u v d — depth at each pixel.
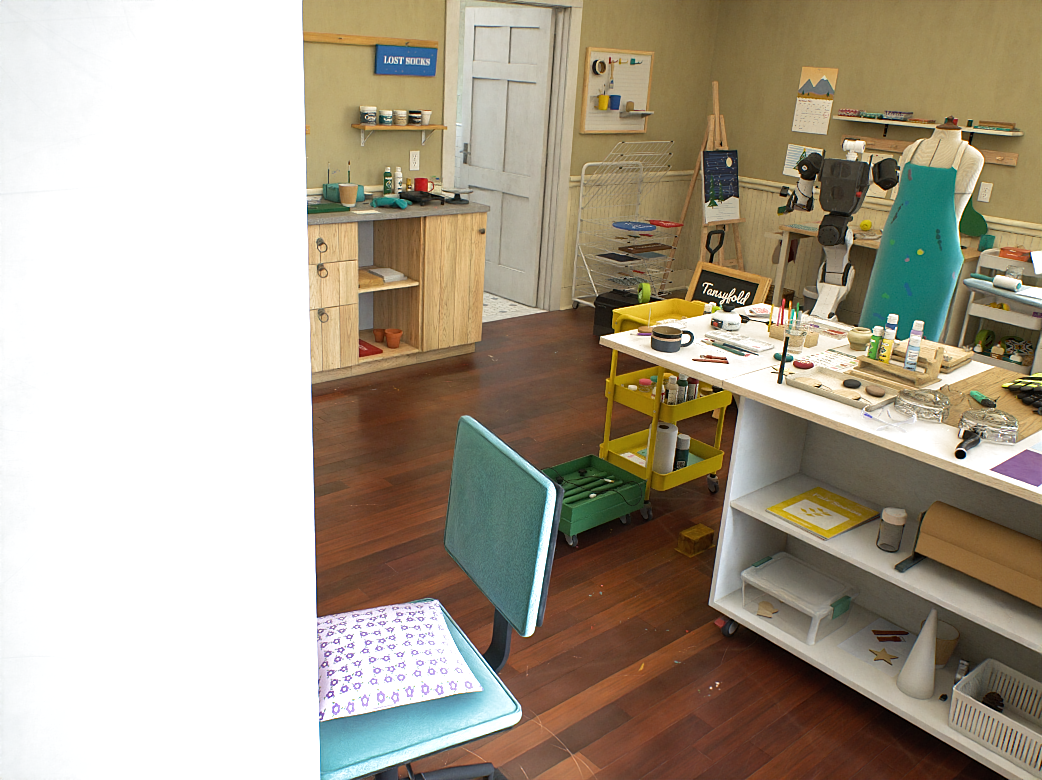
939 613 2.692
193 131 0.227
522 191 6.428
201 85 0.225
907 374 2.752
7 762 0.245
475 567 1.980
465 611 2.950
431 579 3.117
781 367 2.598
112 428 0.236
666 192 6.988
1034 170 5.338
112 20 0.208
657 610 3.019
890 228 4.174
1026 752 2.220
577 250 6.429
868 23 5.921
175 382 0.244
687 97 6.817
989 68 5.420
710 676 2.707
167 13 0.215
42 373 0.221
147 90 0.217
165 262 0.232
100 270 0.222
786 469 2.915
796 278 6.677
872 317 4.237
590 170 6.388
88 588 0.245
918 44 5.706
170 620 0.265
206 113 0.228
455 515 2.078
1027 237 5.435
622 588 3.134
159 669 0.267
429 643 1.911
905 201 4.098
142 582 0.255
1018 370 5.218
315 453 4.026
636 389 3.783
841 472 2.854
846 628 2.768
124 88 0.213
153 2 0.212
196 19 0.219
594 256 6.679
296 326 0.263
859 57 6.008
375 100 5.125
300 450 0.276
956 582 2.370
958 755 2.451
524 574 1.806
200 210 0.234
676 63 6.629
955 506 2.593
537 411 4.662
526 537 1.788
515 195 6.509
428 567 3.189
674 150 6.902
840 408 2.452
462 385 4.964
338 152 5.072
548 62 6.007
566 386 5.046
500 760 2.335
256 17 0.229
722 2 6.717
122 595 0.252
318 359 4.752
